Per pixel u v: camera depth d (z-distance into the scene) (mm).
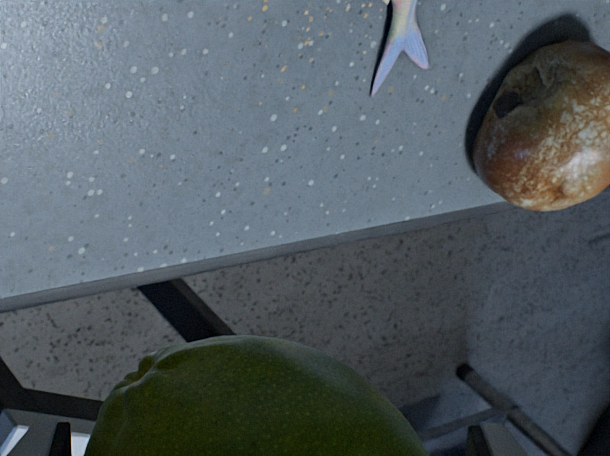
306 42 539
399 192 643
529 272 2625
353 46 560
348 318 2294
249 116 543
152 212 538
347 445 162
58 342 1847
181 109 515
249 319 2108
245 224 581
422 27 582
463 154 660
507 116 633
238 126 542
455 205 682
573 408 3159
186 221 555
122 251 540
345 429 163
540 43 648
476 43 615
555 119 622
